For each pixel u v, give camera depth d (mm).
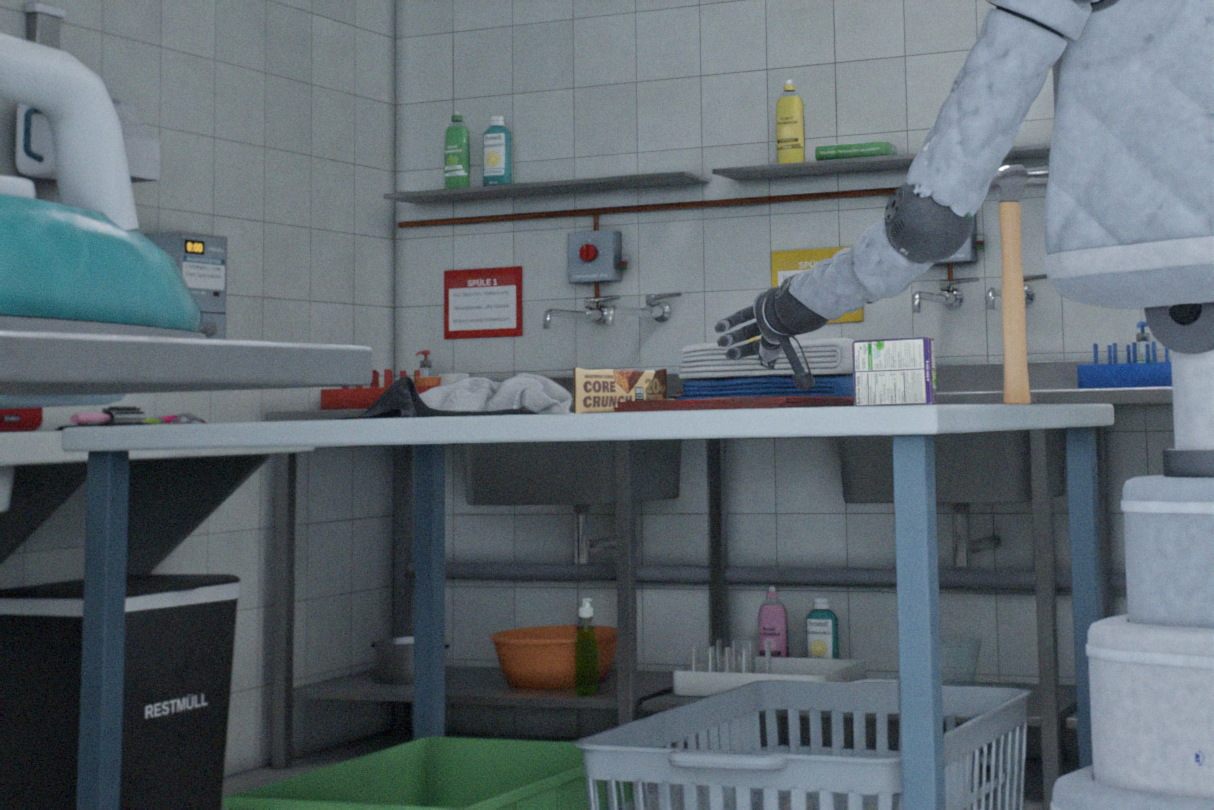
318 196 5304
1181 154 1966
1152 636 2023
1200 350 2081
